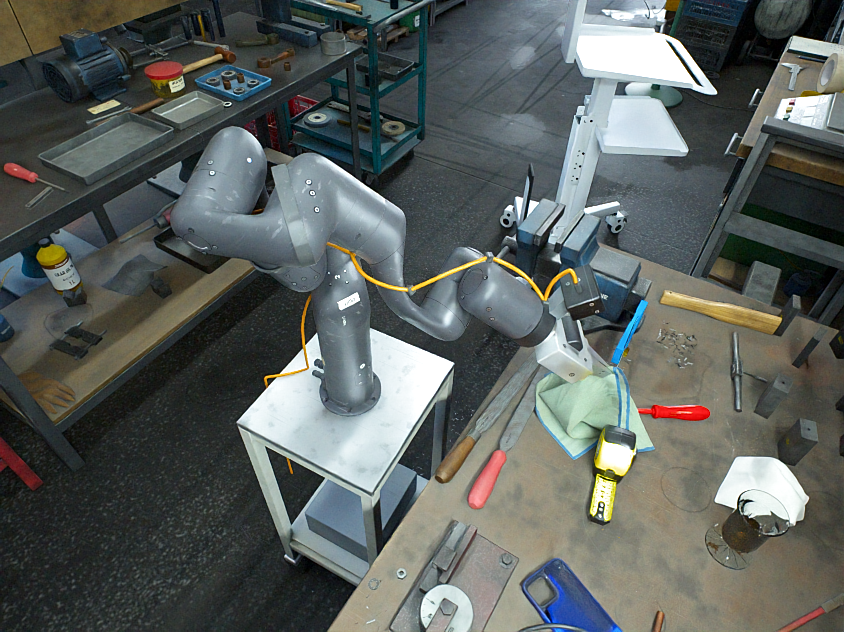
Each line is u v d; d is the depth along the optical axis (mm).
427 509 896
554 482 934
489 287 742
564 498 915
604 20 4856
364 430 1110
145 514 1765
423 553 849
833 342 1147
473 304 753
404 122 3093
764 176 1734
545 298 791
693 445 988
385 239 742
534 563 842
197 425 1991
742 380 1090
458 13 4889
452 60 4202
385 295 789
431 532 871
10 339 1931
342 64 2140
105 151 1621
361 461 1064
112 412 2020
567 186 2316
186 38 2195
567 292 777
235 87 1919
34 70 1857
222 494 1817
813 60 2067
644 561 848
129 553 1682
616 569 839
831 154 1576
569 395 959
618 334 1165
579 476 942
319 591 1622
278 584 1632
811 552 863
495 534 871
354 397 1114
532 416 1022
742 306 1177
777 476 880
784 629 782
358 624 780
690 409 1007
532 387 1055
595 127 2127
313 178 686
